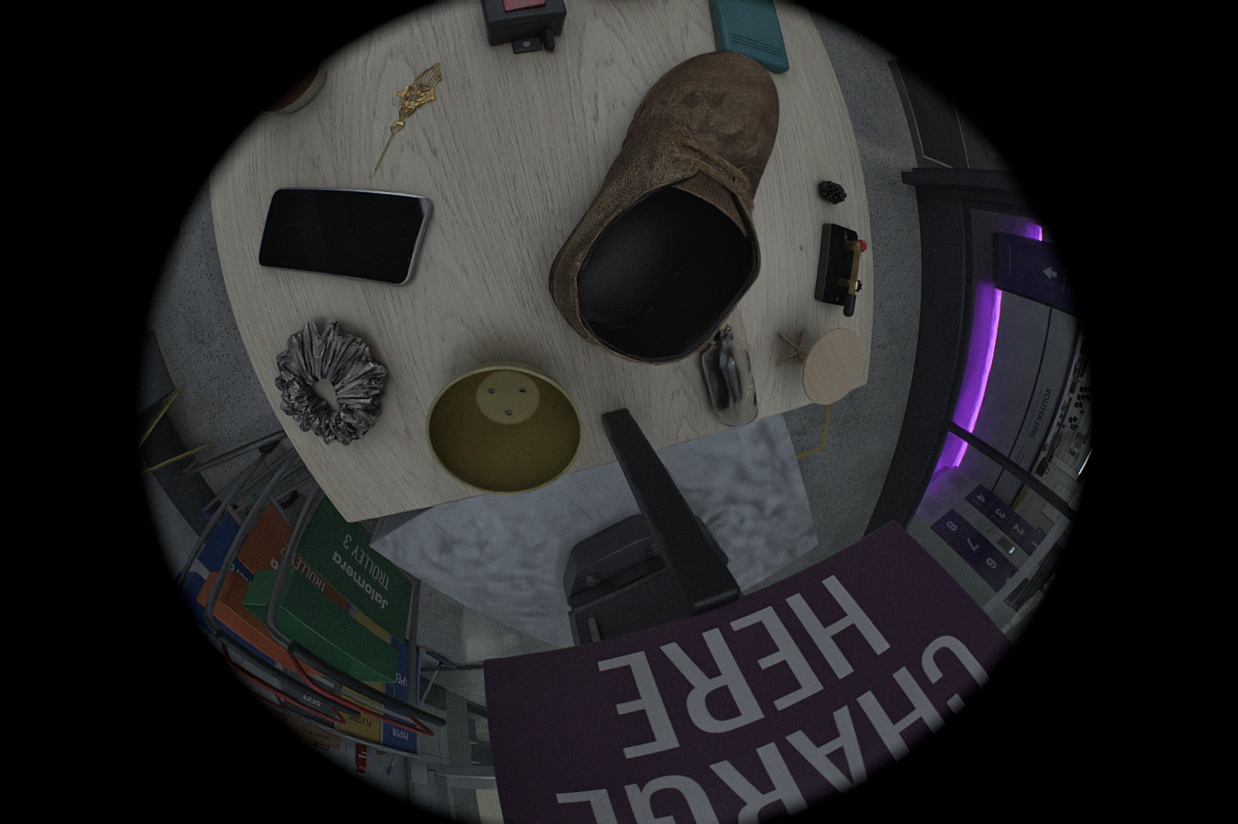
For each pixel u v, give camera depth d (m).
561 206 0.225
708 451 0.421
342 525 0.760
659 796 0.060
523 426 0.289
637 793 0.062
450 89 0.157
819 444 1.777
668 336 0.196
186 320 0.723
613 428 0.283
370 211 0.183
